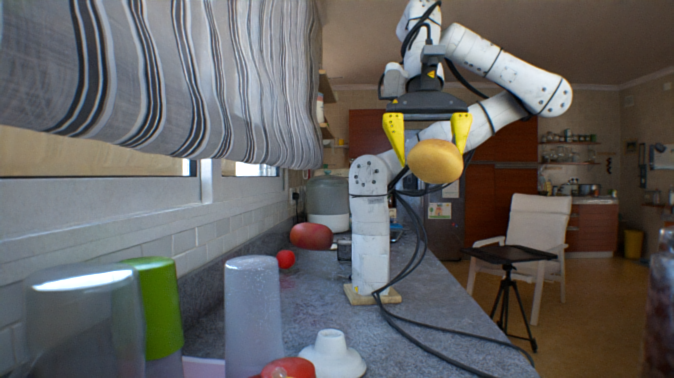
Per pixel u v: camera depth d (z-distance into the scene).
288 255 1.103
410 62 0.660
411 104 0.627
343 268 1.155
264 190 1.334
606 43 3.452
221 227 0.910
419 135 0.833
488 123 0.777
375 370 0.540
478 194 4.825
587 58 3.971
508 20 3.084
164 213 0.637
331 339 0.527
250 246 1.080
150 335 0.425
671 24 2.775
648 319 1.135
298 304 0.831
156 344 0.428
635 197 4.840
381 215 0.835
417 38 0.672
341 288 0.948
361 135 4.930
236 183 1.041
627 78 4.670
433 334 0.664
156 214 0.611
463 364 0.534
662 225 4.283
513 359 0.555
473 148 0.859
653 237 4.451
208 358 0.574
